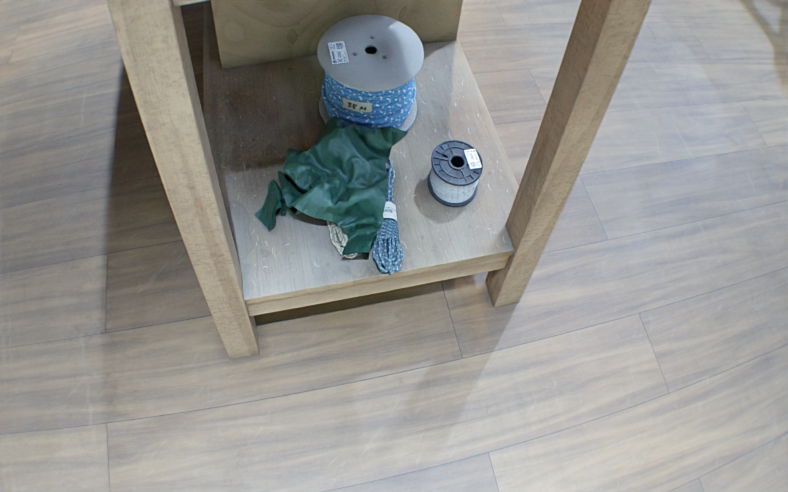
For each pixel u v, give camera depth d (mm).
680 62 1786
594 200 1439
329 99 1187
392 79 1104
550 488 1062
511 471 1077
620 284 1315
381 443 1091
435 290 1273
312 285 1029
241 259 1045
